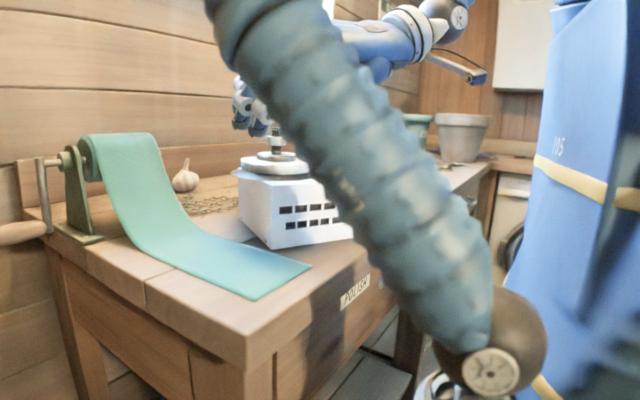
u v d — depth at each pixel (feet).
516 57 6.084
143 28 2.414
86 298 1.788
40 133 1.967
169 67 2.654
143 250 1.373
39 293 2.083
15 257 1.937
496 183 5.765
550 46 1.767
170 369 1.378
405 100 7.269
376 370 3.706
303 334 1.363
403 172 0.699
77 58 2.071
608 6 0.955
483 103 7.223
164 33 2.570
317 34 0.734
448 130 4.911
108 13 2.177
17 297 1.966
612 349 0.897
